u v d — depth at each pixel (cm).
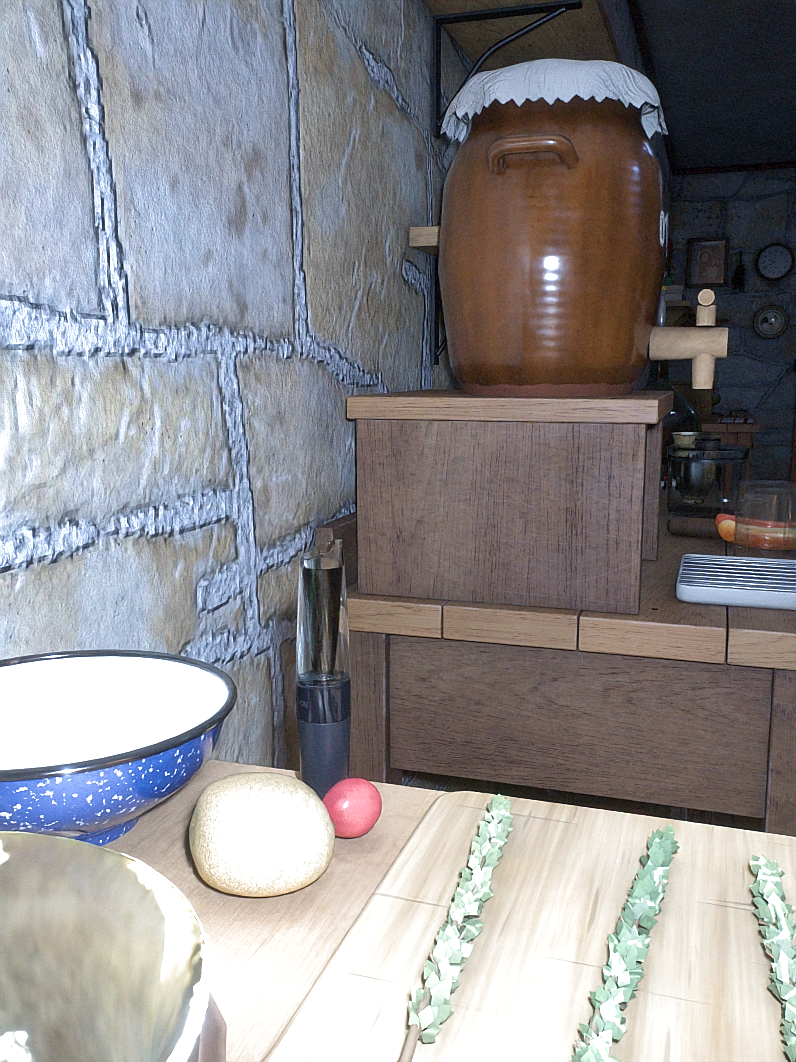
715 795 92.8
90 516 63.6
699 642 87.9
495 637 93.8
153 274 69.0
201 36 73.7
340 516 106.1
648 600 97.1
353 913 32.9
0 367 55.3
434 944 28.4
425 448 95.1
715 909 30.3
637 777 94.9
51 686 44.7
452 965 26.6
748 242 648.9
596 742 95.6
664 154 566.6
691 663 91.6
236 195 80.1
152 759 34.4
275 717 92.6
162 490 71.8
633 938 27.5
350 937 28.8
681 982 26.7
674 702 92.6
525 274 92.5
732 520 124.4
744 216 647.3
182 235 72.4
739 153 606.4
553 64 91.0
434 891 31.2
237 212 80.4
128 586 67.8
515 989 26.4
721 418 463.5
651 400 87.9
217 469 79.4
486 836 32.9
